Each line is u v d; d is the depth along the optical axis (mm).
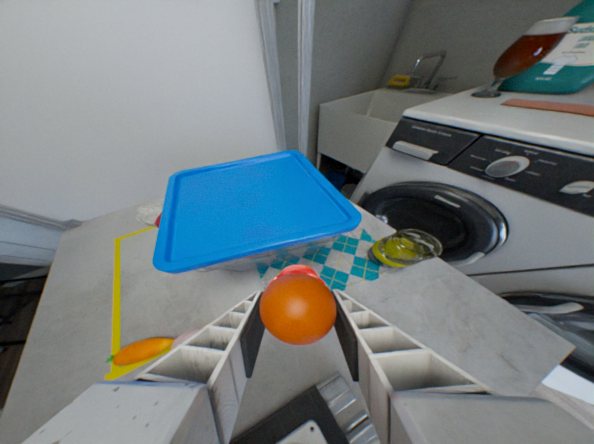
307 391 219
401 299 309
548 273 428
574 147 287
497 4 585
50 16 239
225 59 358
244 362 50
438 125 416
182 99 384
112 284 380
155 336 304
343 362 258
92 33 265
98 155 405
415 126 451
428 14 714
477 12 623
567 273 399
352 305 66
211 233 215
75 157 389
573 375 545
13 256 800
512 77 444
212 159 549
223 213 238
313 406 209
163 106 380
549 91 420
